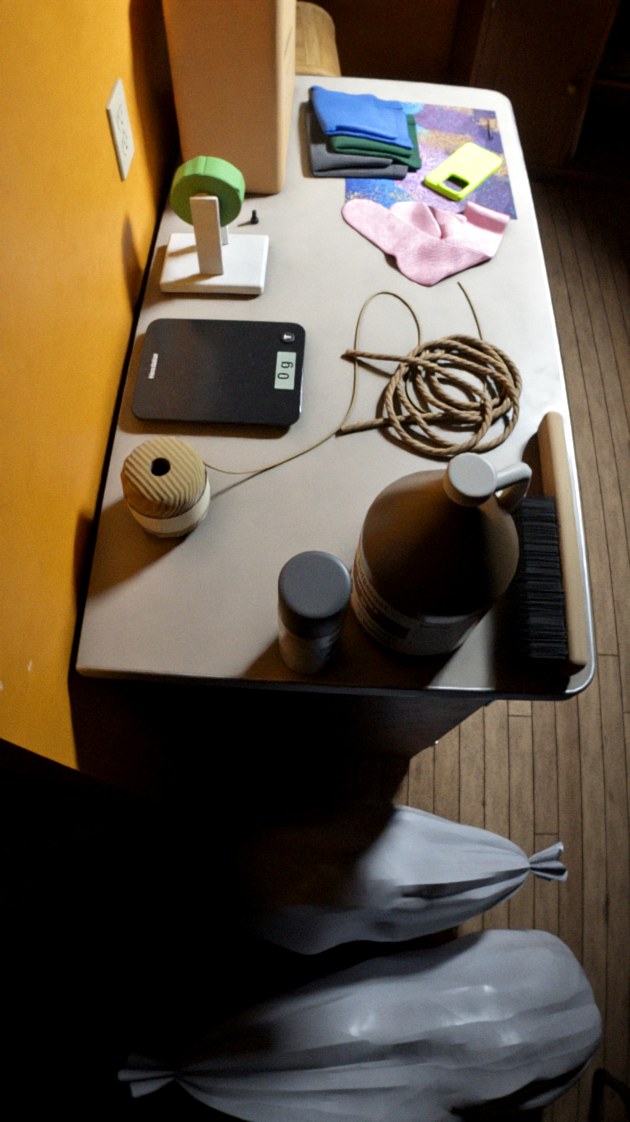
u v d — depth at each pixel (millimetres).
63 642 801
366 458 917
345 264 1043
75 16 624
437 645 758
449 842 1245
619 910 1492
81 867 1524
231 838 1557
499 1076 1065
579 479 1904
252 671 814
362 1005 1158
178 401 926
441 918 1188
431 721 1176
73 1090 1336
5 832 1547
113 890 1507
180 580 853
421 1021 1121
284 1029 1149
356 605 792
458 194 1091
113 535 874
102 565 859
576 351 2068
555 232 2264
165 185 1131
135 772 1203
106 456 937
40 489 703
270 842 1210
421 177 1124
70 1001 1412
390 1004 1153
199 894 1509
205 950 1464
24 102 548
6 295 576
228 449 920
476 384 963
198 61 877
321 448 922
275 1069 1121
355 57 2341
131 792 1193
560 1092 1141
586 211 2313
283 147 1021
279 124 974
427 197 1104
